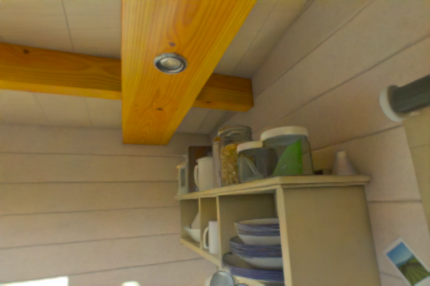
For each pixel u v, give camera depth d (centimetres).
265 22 75.5
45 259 106.3
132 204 124.5
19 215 106.6
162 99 81.4
